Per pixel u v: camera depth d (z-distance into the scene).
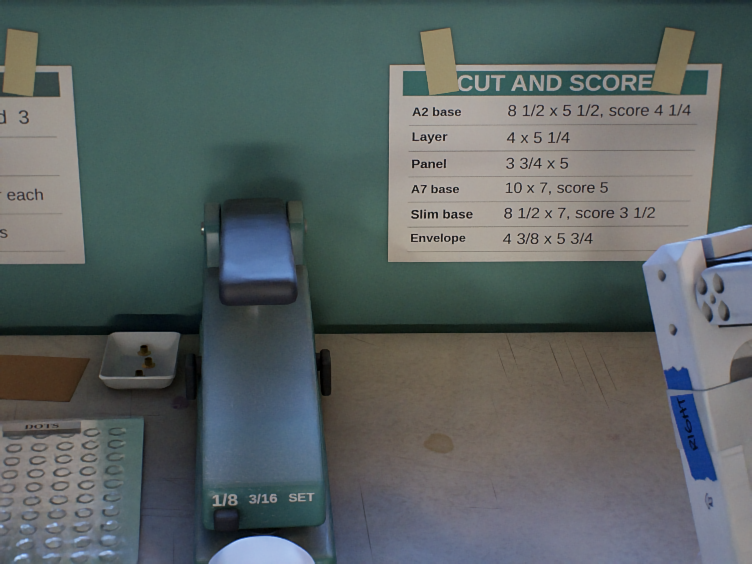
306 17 1.083
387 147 1.119
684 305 0.662
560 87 1.104
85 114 1.106
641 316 1.173
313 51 1.092
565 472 1.000
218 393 0.926
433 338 1.144
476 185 1.130
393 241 1.145
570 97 1.107
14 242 1.140
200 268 1.151
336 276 1.156
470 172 1.126
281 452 0.890
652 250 1.152
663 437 1.035
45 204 1.129
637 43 1.094
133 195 1.129
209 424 0.901
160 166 1.121
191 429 1.040
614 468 1.004
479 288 1.162
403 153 1.120
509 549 0.932
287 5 1.079
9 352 1.124
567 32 1.090
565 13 1.085
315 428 0.902
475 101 1.107
